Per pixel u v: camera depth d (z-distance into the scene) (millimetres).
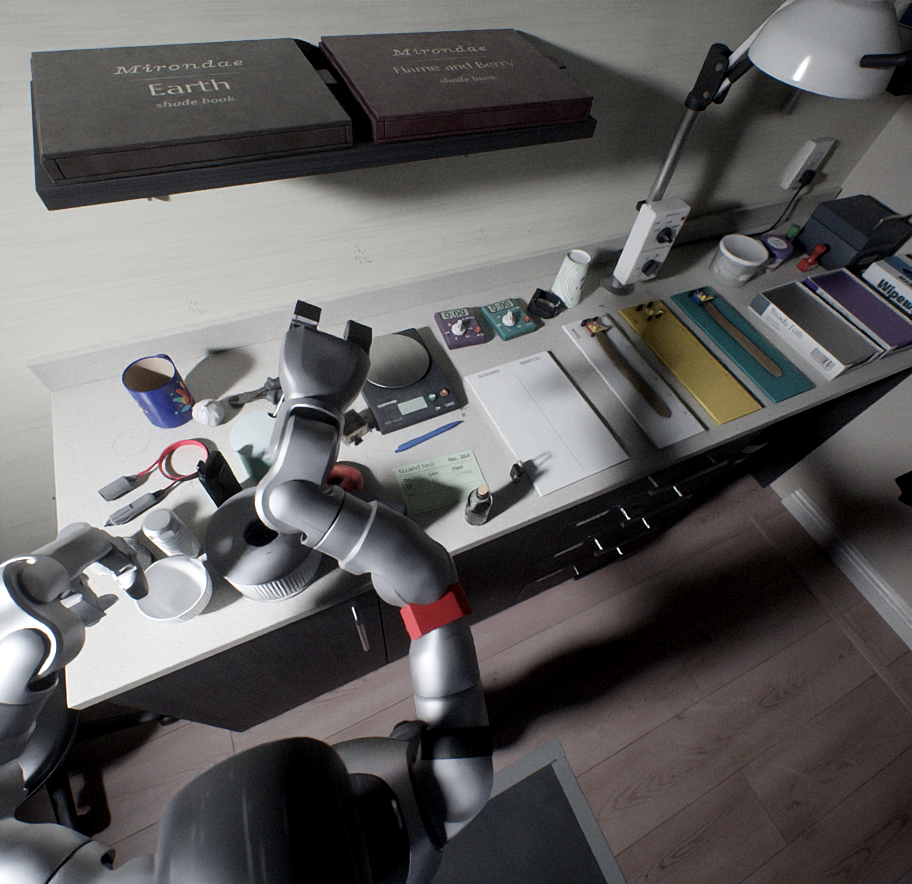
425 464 878
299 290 961
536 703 1505
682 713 1530
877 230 1259
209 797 272
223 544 667
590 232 1182
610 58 860
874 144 1384
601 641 1626
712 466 1042
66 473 803
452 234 1013
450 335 1033
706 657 1631
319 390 450
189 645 681
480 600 1277
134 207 727
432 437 909
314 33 657
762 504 1988
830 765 1491
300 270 928
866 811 1434
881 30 623
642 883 1293
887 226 1275
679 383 1054
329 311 1011
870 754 1518
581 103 637
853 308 1194
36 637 410
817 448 1809
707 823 1380
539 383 1001
